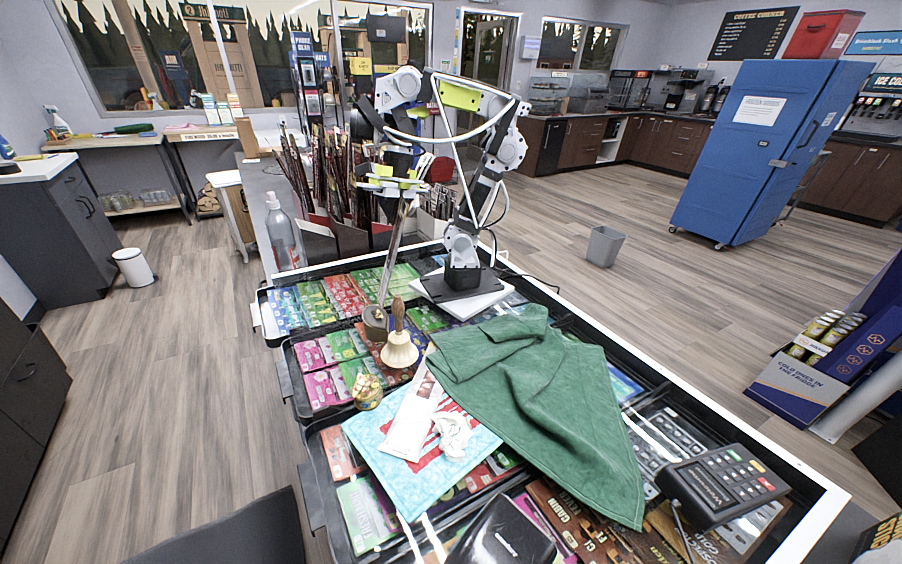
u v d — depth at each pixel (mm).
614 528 499
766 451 581
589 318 850
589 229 3848
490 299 885
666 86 5725
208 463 1528
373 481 545
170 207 3510
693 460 508
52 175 2119
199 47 6782
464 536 289
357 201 1043
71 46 2993
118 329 2257
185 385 1887
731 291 2833
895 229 4073
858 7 4162
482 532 286
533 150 5375
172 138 3287
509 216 4121
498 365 684
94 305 2466
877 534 471
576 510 516
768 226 3451
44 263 2262
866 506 1443
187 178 3824
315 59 3821
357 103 668
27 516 1336
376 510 517
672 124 5650
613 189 5146
